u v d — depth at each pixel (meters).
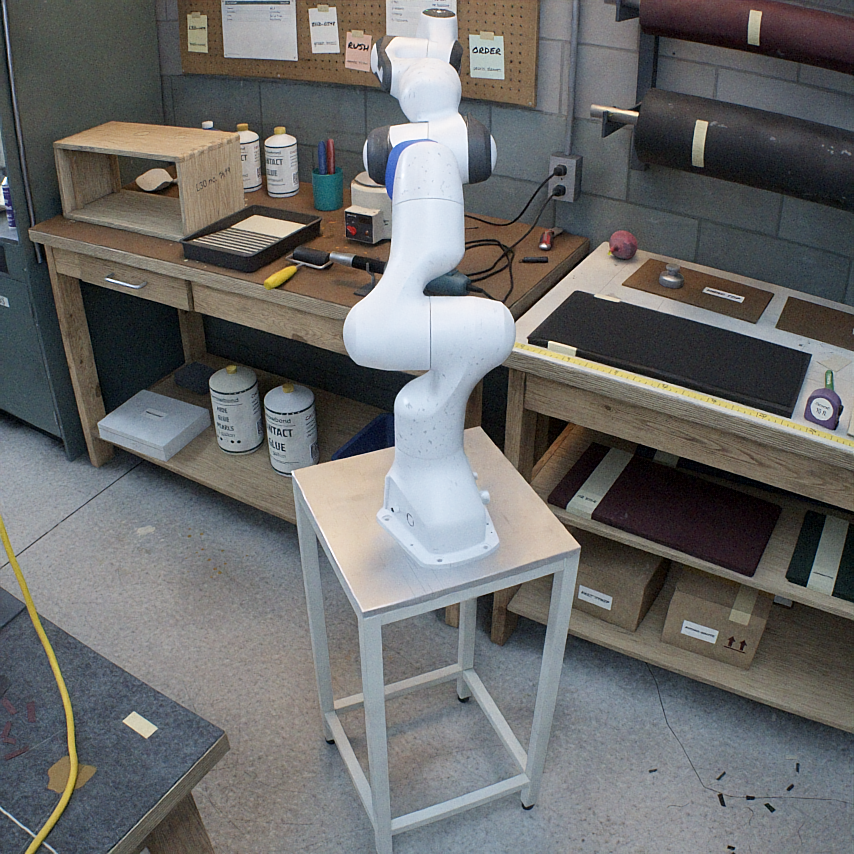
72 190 2.502
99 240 2.348
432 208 1.281
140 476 2.929
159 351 3.247
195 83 2.763
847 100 1.776
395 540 1.442
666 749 1.998
